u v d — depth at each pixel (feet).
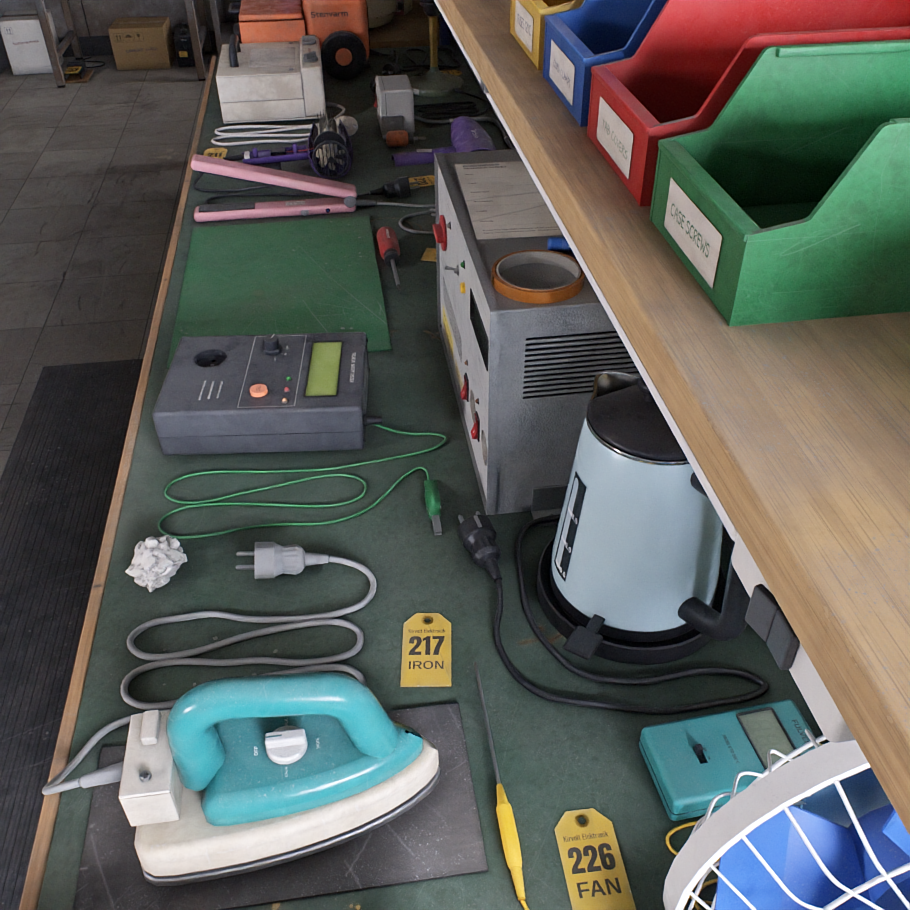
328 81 7.208
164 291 4.513
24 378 8.883
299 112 6.403
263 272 4.643
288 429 3.400
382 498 3.276
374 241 4.940
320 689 2.035
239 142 6.094
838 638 0.762
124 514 3.225
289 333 4.170
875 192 1.062
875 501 0.889
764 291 1.125
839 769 1.197
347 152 5.495
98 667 2.697
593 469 2.470
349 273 4.629
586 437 2.489
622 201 1.458
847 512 0.877
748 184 1.383
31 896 2.167
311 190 5.112
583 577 2.646
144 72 16.878
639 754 2.458
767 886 1.416
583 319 2.759
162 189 12.544
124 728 2.531
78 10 17.237
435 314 4.318
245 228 5.056
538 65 2.019
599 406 2.481
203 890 2.166
